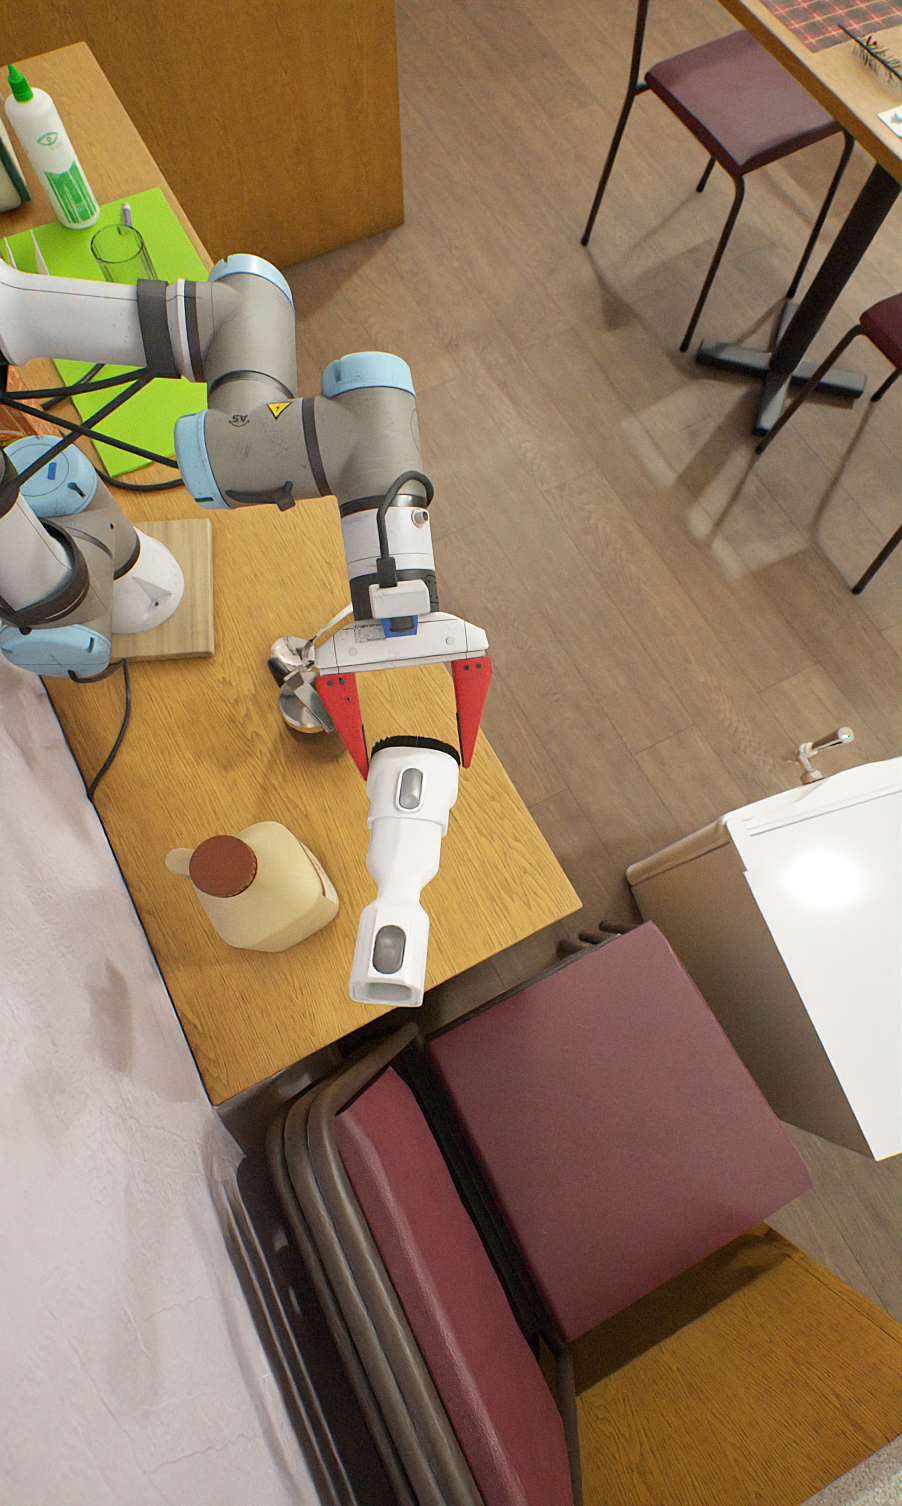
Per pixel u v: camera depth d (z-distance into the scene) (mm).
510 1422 584
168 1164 582
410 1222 604
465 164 2266
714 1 2502
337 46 1734
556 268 2146
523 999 977
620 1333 975
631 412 1997
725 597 1828
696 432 1977
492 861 790
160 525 898
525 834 799
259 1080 724
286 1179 658
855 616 1813
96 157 1100
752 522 1894
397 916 414
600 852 1631
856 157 2282
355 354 457
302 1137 621
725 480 1932
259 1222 703
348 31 1718
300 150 1891
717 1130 929
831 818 1075
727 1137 927
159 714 839
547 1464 607
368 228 2154
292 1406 594
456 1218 712
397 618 443
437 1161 751
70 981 569
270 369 488
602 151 2285
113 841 794
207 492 486
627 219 2203
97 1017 583
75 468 676
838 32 1317
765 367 1992
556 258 2157
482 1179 948
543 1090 942
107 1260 451
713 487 1925
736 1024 1250
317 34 1695
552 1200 904
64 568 618
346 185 2020
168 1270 511
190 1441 446
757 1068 1221
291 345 516
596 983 977
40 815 666
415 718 840
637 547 1871
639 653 1781
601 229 2191
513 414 1994
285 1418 574
